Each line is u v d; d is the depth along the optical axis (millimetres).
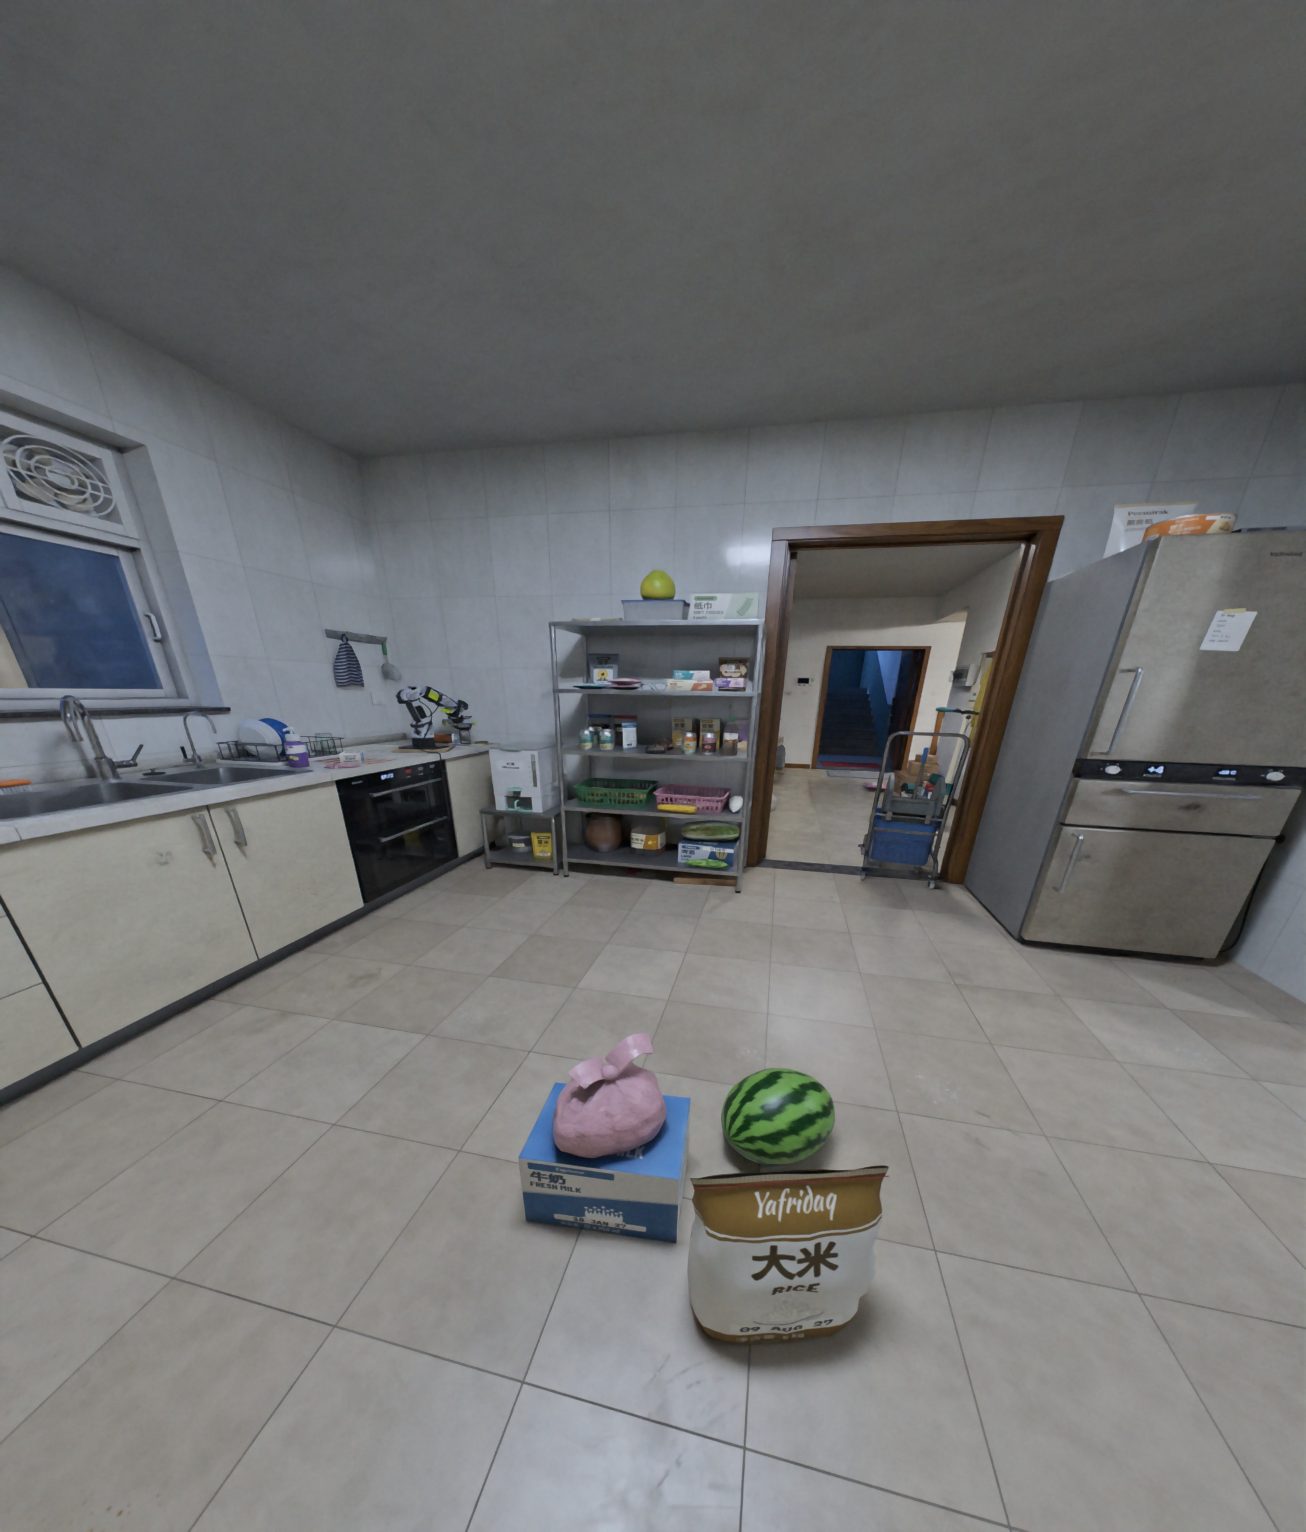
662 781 2647
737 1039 1361
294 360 1660
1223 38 812
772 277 1295
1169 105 905
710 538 2197
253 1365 693
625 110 928
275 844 1581
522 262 1263
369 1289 782
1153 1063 1299
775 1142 933
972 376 1680
